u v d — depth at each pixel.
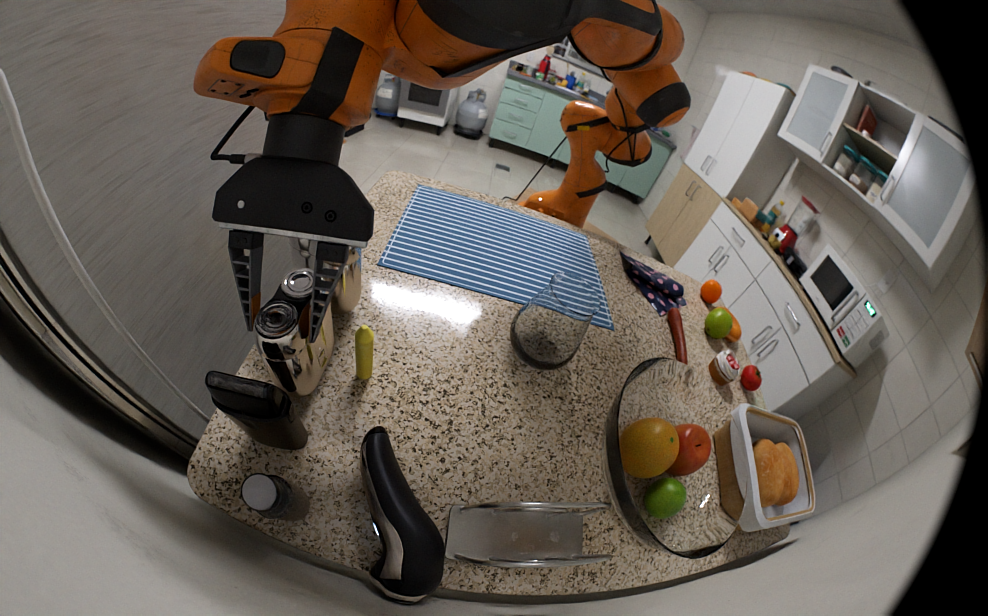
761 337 0.964
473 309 0.429
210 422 0.250
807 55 0.563
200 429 0.370
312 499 0.232
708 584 0.154
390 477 0.227
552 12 0.107
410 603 0.158
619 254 0.635
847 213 0.592
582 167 0.694
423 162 2.492
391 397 0.320
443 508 0.251
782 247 1.013
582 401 0.359
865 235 0.475
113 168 0.153
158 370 0.181
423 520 0.203
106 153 0.139
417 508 0.214
